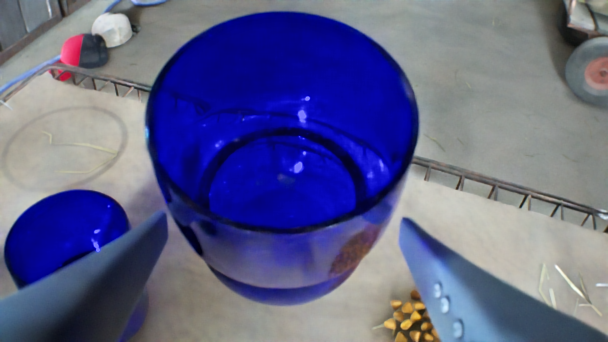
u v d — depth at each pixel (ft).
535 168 5.590
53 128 1.688
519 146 5.869
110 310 0.335
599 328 1.216
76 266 0.354
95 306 0.313
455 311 0.338
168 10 7.947
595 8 6.117
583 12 6.355
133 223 1.402
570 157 5.785
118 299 0.353
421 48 7.458
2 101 1.782
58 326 0.272
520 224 1.482
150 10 7.931
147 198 1.475
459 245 1.411
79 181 1.509
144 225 0.456
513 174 5.489
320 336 1.183
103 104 1.802
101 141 1.651
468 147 5.787
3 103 1.775
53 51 6.900
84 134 1.673
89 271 0.346
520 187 1.673
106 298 0.331
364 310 1.242
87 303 0.307
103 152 1.611
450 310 0.347
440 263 0.392
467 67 7.147
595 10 6.160
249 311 1.222
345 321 1.216
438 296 0.375
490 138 5.943
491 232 1.453
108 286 0.340
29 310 0.282
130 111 1.778
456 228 1.458
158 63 6.737
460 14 8.504
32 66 6.592
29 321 0.269
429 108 6.311
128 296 0.378
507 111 6.394
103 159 1.587
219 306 1.227
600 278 1.339
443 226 1.461
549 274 1.346
